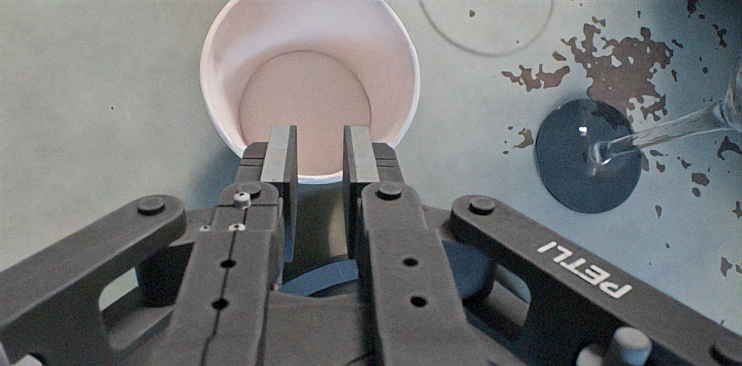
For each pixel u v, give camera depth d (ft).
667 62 0.867
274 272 0.294
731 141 0.872
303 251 0.742
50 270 0.264
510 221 0.326
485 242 0.315
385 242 0.271
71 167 0.704
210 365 0.184
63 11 0.722
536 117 0.819
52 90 0.709
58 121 0.707
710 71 0.879
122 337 0.310
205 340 0.197
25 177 0.693
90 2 0.729
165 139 0.727
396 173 0.414
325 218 0.752
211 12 0.754
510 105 0.814
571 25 0.845
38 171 0.696
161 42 0.739
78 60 0.718
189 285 0.234
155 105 0.729
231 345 0.193
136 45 0.733
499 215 0.332
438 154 0.788
